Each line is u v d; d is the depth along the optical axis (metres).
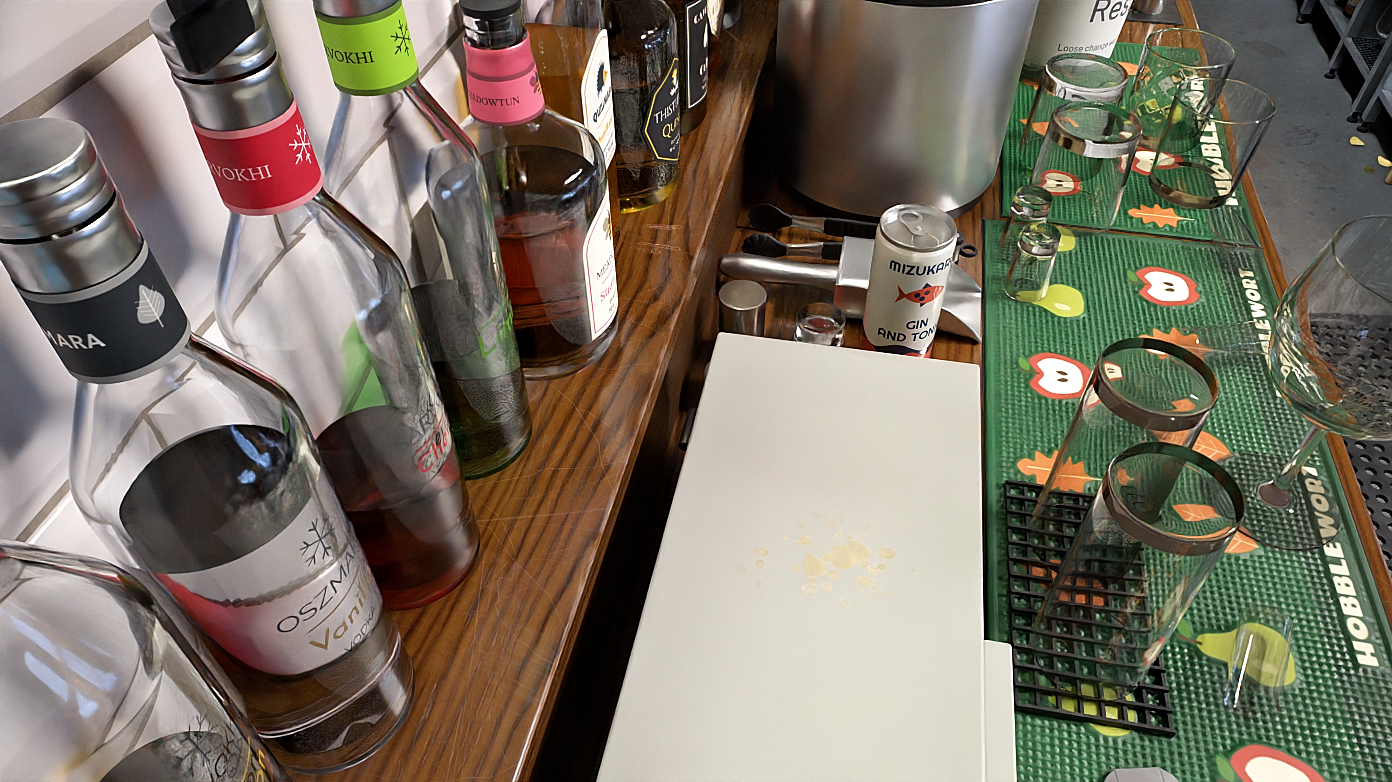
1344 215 2.591
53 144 0.222
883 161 0.795
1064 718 0.530
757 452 0.537
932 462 0.531
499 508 0.486
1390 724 0.527
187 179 0.339
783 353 0.593
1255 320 0.761
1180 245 0.833
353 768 0.393
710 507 0.510
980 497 0.514
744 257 0.771
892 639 0.454
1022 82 1.037
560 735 0.484
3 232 0.219
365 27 0.343
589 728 0.529
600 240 0.509
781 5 0.793
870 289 0.664
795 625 0.459
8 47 0.264
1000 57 0.750
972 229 0.853
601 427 0.525
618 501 0.502
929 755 0.414
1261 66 3.190
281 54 0.380
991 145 0.819
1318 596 0.583
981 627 0.458
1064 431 0.679
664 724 0.425
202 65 0.229
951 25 0.711
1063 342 0.744
